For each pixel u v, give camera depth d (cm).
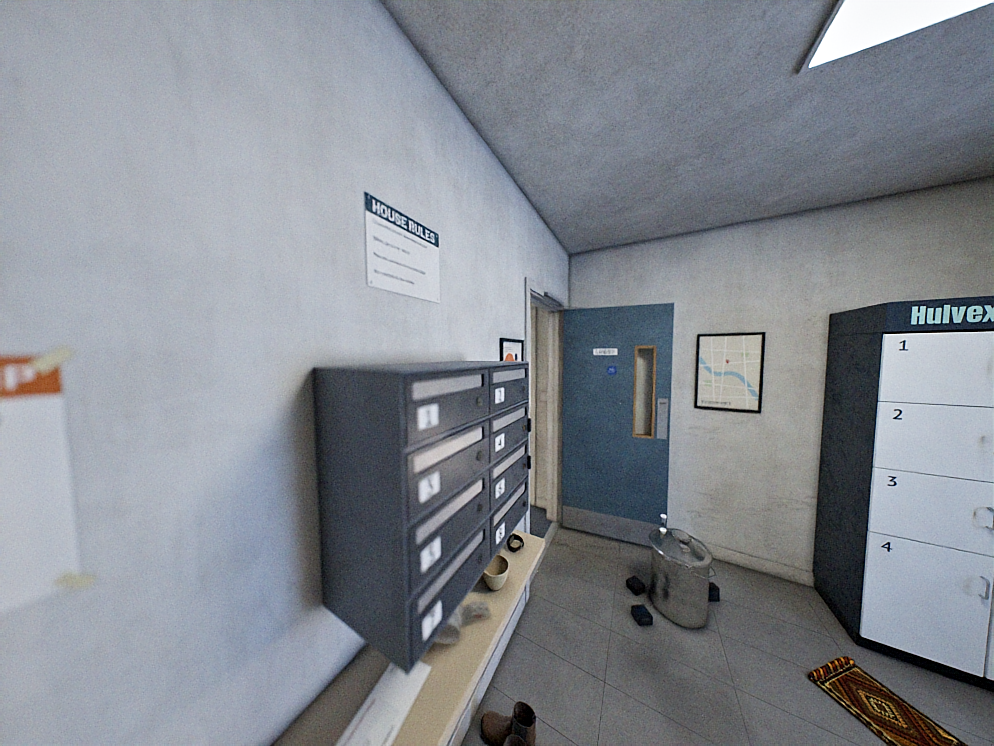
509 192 149.1
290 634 59.3
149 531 41.8
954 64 92.5
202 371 46.4
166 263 42.7
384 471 51.0
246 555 52.3
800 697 133.1
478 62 91.1
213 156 47.0
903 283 169.1
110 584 38.8
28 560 33.5
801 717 125.8
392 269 80.6
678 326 227.9
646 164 140.8
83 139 36.1
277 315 55.8
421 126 90.0
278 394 56.3
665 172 147.2
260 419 53.7
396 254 81.8
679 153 133.2
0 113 31.5
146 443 41.3
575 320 248.3
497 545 81.6
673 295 228.4
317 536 63.8
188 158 44.4
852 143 127.4
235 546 50.8
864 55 89.6
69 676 36.1
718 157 136.0
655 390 226.9
